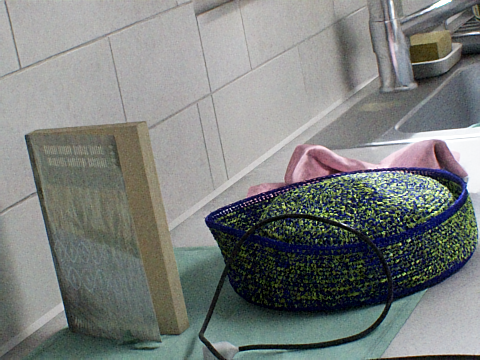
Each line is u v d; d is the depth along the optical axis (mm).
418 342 881
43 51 1108
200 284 1093
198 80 1370
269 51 1544
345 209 1008
